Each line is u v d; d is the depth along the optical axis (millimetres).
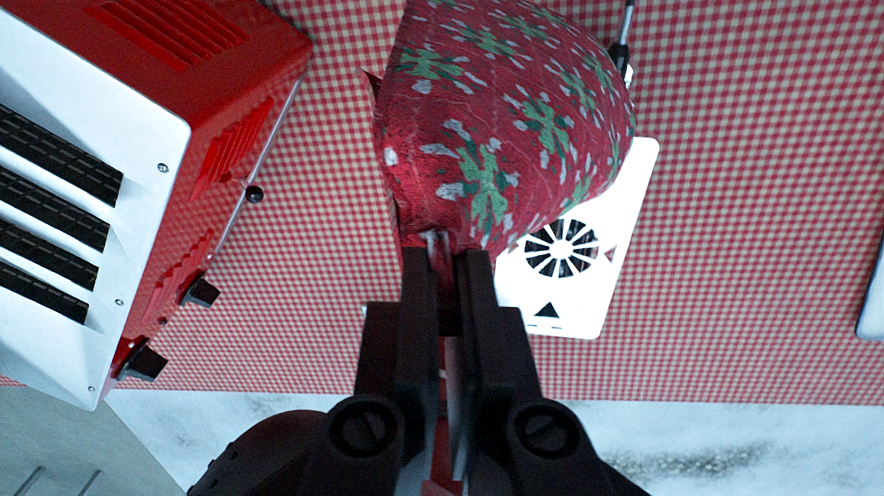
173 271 429
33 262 344
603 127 209
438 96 129
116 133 270
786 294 556
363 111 478
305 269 617
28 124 306
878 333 559
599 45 282
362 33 434
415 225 111
